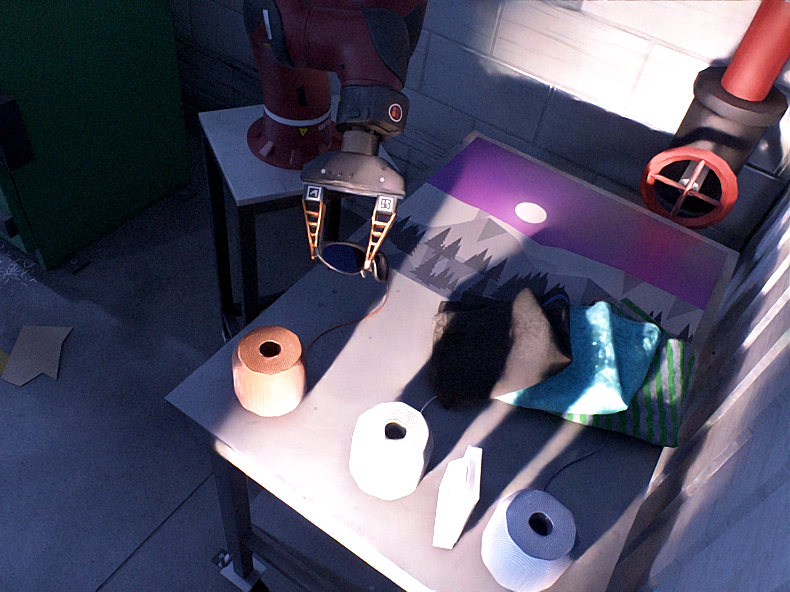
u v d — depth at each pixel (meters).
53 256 2.121
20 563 1.511
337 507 0.816
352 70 0.871
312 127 1.282
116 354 1.948
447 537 0.774
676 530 0.882
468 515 0.744
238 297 2.163
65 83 1.847
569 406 0.907
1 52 1.643
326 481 0.838
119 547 1.567
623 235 1.264
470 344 0.972
